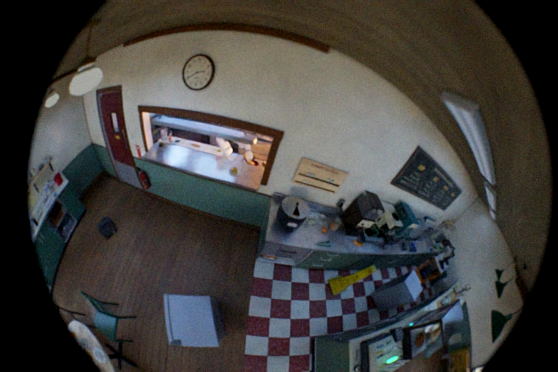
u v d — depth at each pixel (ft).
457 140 2.801
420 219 6.540
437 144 4.222
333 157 5.131
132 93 2.882
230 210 7.311
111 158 4.795
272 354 3.702
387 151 4.789
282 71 3.291
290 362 3.513
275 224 5.617
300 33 2.353
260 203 6.850
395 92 3.318
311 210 6.797
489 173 1.448
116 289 2.488
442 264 6.730
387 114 3.867
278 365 3.299
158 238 5.603
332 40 2.186
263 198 6.620
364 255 6.267
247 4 1.129
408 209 6.105
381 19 0.736
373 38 1.311
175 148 5.541
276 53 2.926
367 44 1.636
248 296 5.573
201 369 2.077
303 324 5.177
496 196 1.927
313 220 6.094
